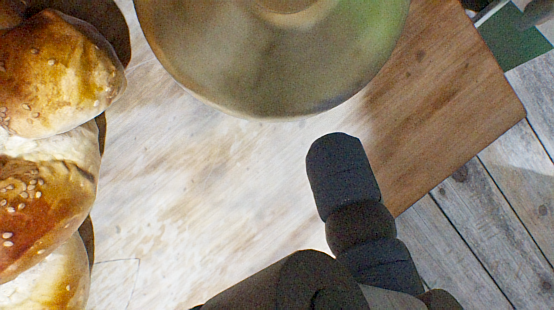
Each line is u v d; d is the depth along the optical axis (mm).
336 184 97
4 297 188
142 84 216
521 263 1340
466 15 224
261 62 131
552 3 310
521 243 1320
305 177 238
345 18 126
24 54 152
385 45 144
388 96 231
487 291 1355
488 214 1281
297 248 249
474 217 1279
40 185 167
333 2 119
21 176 166
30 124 159
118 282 243
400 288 82
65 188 175
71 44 162
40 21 163
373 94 230
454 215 1270
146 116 221
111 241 236
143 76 215
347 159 100
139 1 135
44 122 160
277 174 236
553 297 1388
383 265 84
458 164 246
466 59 230
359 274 85
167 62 142
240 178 234
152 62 214
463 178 1241
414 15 221
